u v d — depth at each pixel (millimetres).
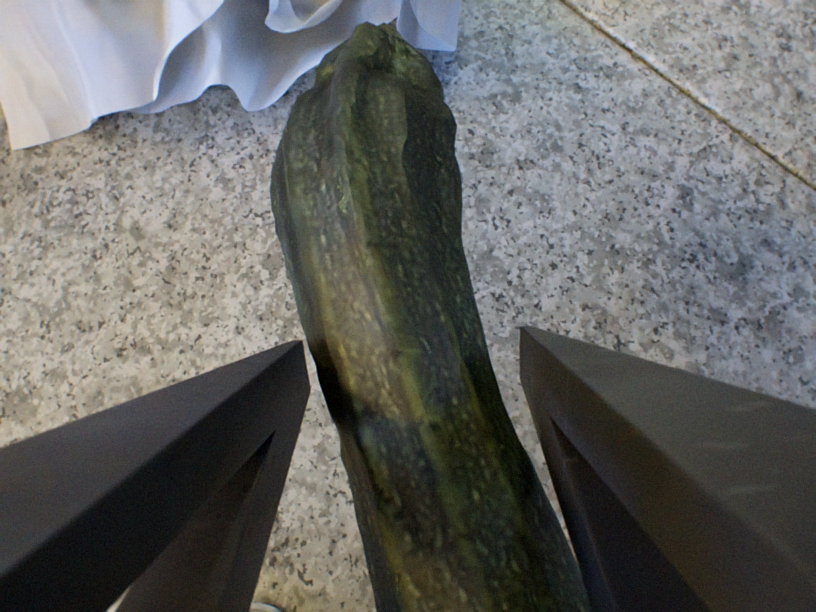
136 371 185
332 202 104
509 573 89
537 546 92
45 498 56
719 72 217
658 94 215
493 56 223
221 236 200
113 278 196
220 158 211
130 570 60
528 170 206
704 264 192
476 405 96
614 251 194
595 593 82
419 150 110
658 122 211
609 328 185
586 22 228
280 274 195
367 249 99
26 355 188
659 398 69
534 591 89
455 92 218
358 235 100
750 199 199
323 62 125
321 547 166
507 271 193
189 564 83
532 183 204
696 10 228
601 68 220
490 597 88
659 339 183
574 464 89
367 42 122
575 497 86
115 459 63
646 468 61
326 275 101
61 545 51
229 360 185
